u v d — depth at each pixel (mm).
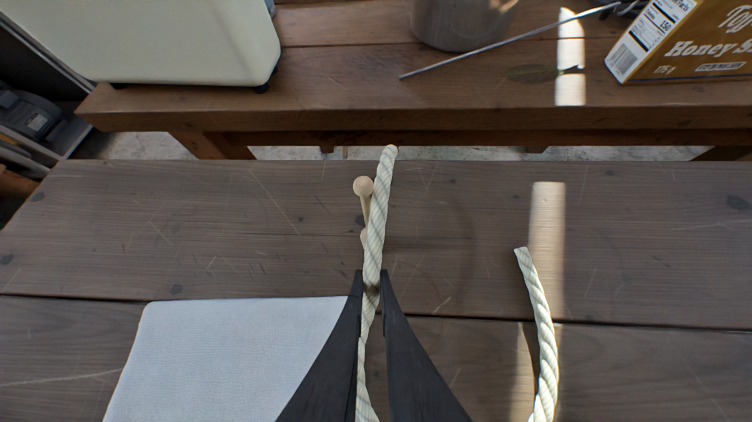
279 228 242
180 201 264
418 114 277
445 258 218
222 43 231
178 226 249
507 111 268
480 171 261
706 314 187
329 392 77
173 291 218
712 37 221
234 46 234
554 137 383
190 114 294
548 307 195
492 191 248
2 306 220
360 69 308
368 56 320
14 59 1147
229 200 261
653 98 256
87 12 220
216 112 289
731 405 161
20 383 190
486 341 187
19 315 215
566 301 197
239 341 191
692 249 210
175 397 177
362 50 328
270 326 193
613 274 204
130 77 282
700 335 181
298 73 311
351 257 224
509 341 186
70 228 255
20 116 1064
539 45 311
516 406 167
